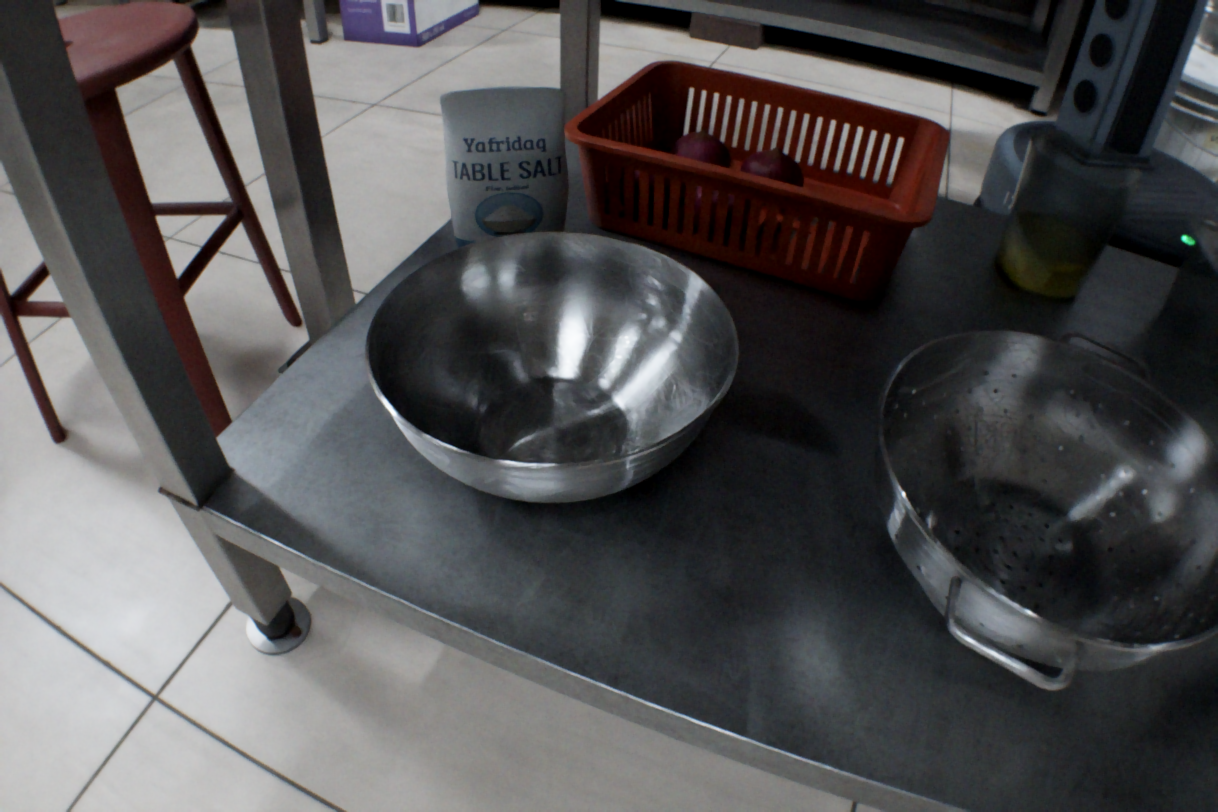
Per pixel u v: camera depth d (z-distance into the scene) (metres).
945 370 0.502
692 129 0.910
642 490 0.533
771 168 0.794
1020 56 1.740
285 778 0.572
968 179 1.406
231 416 0.877
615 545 0.498
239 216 0.855
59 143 0.327
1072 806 0.363
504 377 0.604
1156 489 0.456
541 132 0.653
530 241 0.596
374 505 0.516
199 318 1.017
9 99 0.294
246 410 0.580
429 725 0.616
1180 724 0.393
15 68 0.290
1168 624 0.384
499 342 0.609
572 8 0.874
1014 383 0.512
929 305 0.709
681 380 0.566
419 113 1.542
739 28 1.892
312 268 0.829
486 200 0.683
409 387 0.540
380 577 0.474
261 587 0.605
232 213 0.849
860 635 0.450
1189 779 0.366
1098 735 0.394
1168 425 0.450
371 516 0.509
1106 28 0.900
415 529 0.503
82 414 0.871
